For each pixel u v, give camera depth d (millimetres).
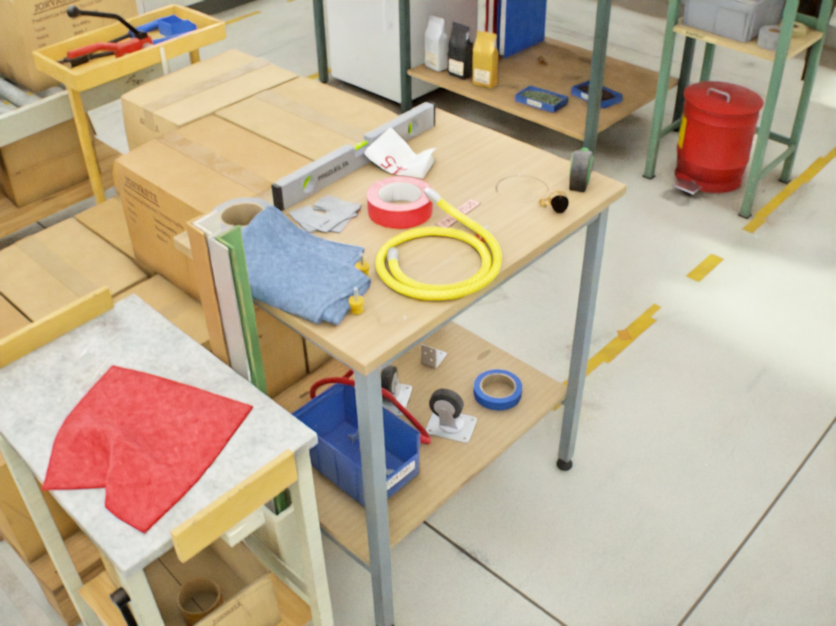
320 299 1353
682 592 1859
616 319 2607
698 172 3151
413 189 1613
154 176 1906
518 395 1982
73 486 1197
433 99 3833
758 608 1818
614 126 3607
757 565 1906
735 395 2340
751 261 2832
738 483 2097
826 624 1778
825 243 2910
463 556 1952
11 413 1318
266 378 2105
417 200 1563
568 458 2120
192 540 1116
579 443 2217
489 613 1833
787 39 2630
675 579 1886
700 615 1812
